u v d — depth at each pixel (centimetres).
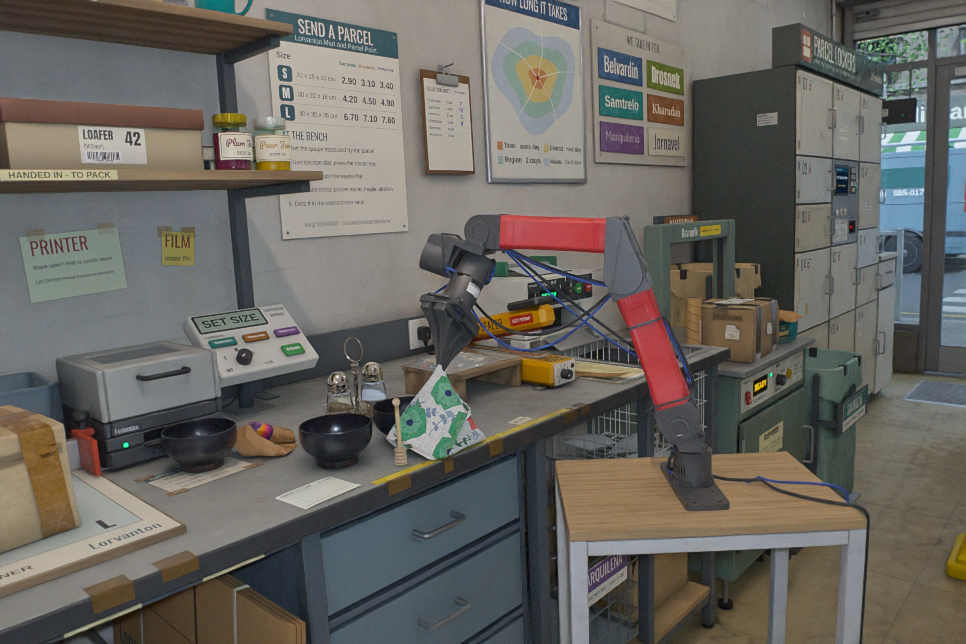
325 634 105.7
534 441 141.1
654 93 305.3
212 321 147.7
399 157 204.3
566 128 261.2
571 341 210.1
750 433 213.2
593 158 276.6
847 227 359.7
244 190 157.9
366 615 115.9
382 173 200.2
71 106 112.8
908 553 248.7
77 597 77.2
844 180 349.7
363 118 193.9
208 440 113.6
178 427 121.5
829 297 346.2
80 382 120.8
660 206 317.6
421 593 124.8
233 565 90.0
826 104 323.5
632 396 160.2
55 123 111.6
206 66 160.7
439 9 212.2
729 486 119.1
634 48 291.2
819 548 256.9
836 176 339.8
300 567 103.2
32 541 88.5
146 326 155.0
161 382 122.4
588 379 169.2
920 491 301.1
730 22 359.4
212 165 137.8
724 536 104.9
